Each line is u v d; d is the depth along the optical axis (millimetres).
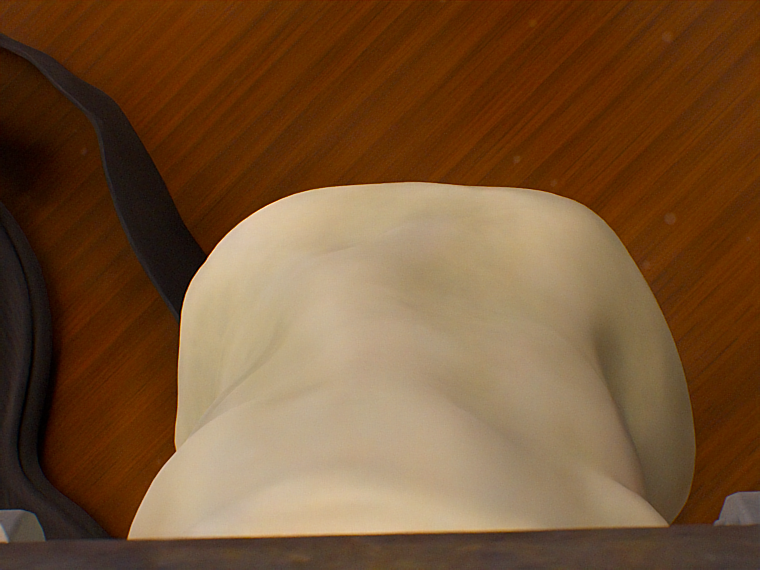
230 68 405
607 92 375
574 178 374
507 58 384
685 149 368
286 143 397
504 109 382
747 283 358
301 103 398
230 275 215
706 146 366
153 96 410
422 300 174
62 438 400
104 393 399
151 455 392
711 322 359
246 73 404
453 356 154
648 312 212
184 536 118
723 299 359
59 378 403
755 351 355
